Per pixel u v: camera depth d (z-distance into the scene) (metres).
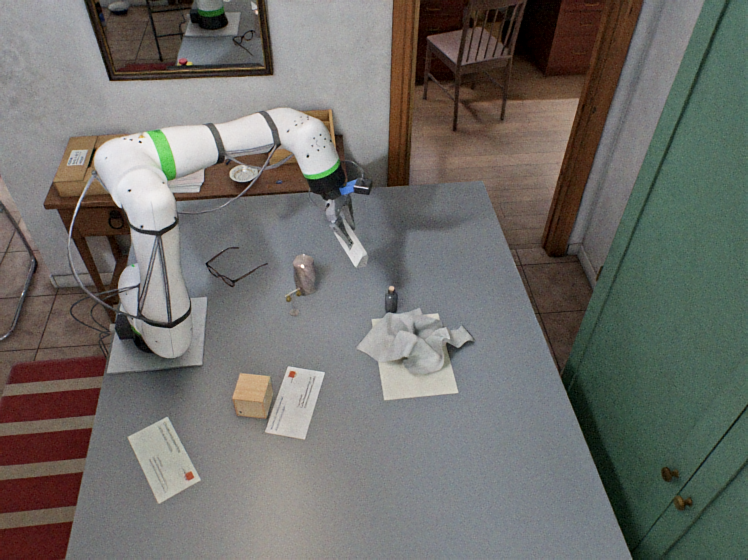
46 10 2.240
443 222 2.288
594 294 1.816
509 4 3.713
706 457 1.319
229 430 1.687
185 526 1.507
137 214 1.351
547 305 3.159
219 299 2.012
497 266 2.135
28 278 3.195
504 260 2.155
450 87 4.248
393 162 2.844
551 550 1.481
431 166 3.955
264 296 2.024
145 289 1.506
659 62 2.499
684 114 1.330
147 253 1.420
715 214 1.247
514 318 1.975
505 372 1.832
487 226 2.276
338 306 1.999
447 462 1.632
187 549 1.470
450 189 2.422
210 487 1.576
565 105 4.483
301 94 2.576
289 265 2.123
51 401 2.725
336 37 2.420
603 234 3.097
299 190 2.453
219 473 1.602
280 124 1.623
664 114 1.391
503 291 2.055
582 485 1.594
